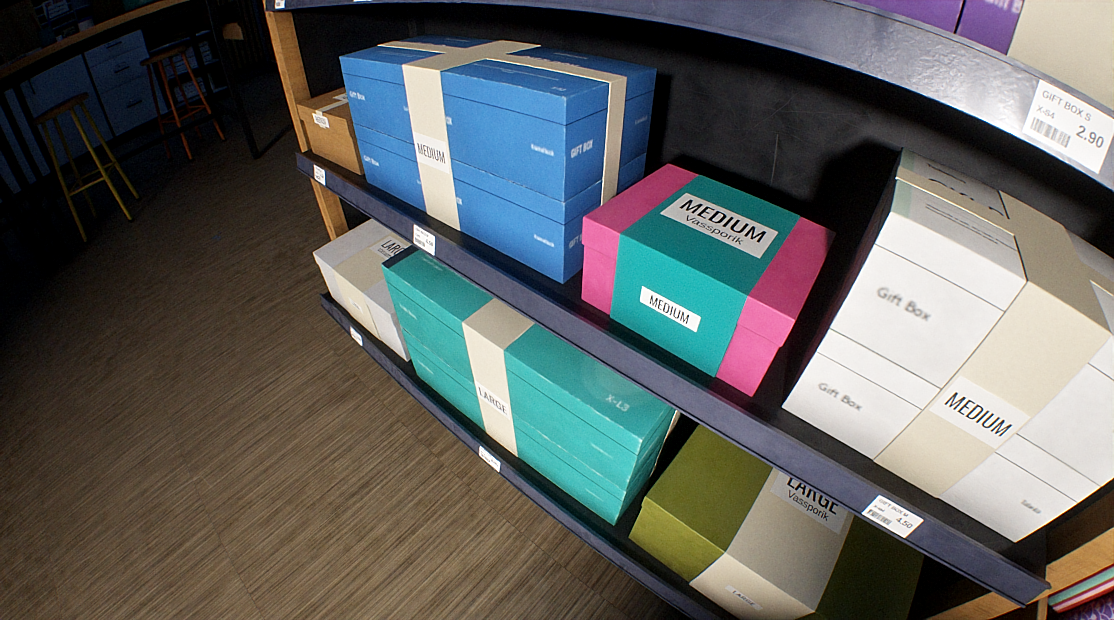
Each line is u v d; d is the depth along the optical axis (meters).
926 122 0.376
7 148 0.918
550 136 0.368
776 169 0.531
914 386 0.258
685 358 0.393
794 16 0.189
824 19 0.180
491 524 0.740
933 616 0.331
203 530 0.659
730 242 0.363
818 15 0.181
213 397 0.897
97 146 2.303
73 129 2.051
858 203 0.478
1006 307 0.191
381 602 0.619
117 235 1.456
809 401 0.331
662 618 0.618
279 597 0.597
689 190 0.430
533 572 0.677
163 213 1.577
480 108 0.403
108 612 0.484
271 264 1.291
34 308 1.085
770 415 0.350
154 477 0.720
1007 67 0.133
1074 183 0.284
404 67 0.438
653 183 0.439
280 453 0.811
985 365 0.213
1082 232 0.295
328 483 0.774
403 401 0.933
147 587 0.546
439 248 0.532
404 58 0.468
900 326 0.248
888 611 0.343
